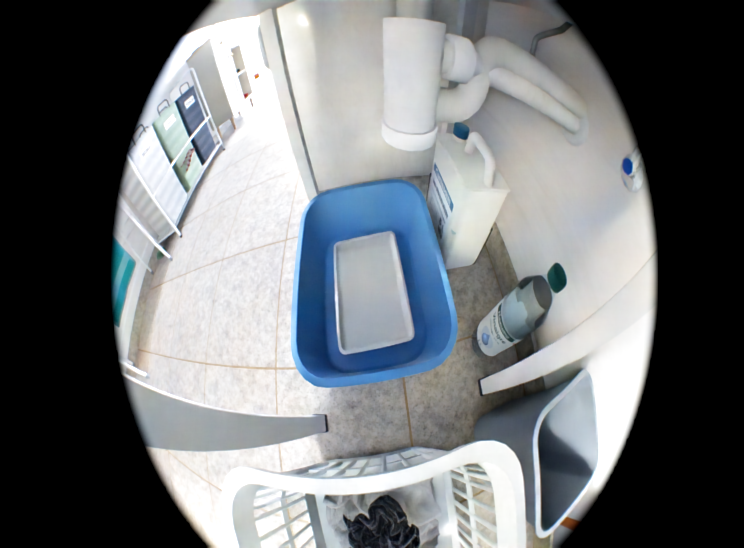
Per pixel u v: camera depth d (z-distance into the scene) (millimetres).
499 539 103
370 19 269
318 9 223
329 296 482
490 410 357
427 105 150
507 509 111
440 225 459
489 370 398
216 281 510
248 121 1196
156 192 406
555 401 153
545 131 231
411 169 652
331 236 538
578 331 125
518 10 145
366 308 464
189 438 54
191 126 594
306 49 294
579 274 210
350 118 476
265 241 570
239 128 1164
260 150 865
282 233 580
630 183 72
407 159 618
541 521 93
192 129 611
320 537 220
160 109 363
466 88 149
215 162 941
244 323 451
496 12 203
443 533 233
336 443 342
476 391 381
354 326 447
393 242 522
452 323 320
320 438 345
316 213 468
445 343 315
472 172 326
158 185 405
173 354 376
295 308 335
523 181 339
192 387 345
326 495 232
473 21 193
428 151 599
